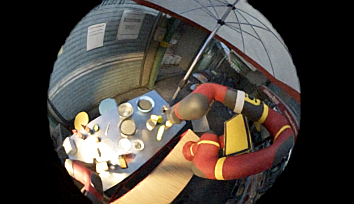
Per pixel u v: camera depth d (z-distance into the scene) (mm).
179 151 618
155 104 833
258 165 79
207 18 624
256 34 222
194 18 768
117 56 1006
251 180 680
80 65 459
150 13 636
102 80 1078
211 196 852
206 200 759
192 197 829
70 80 385
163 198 290
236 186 967
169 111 394
